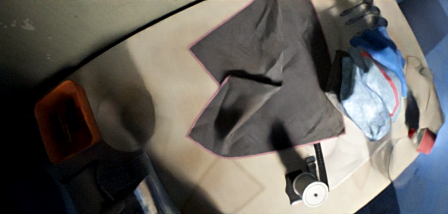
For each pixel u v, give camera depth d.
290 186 0.380
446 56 1.258
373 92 0.345
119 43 0.410
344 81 0.352
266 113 0.395
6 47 0.225
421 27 1.271
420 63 0.412
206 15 0.416
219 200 0.379
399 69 0.327
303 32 0.412
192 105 0.398
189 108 0.397
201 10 0.418
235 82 0.392
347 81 0.348
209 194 0.381
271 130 0.392
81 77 0.402
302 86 0.400
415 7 1.292
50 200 0.541
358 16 0.416
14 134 0.500
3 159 0.613
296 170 0.386
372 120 0.353
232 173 0.385
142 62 0.406
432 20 1.285
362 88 0.333
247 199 0.380
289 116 0.394
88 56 0.410
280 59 0.395
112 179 0.370
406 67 0.384
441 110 0.399
